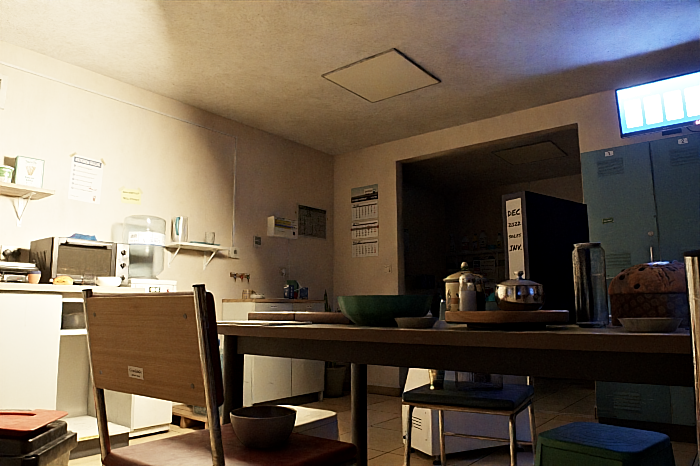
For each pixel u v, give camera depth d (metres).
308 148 5.080
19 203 2.992
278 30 2.942
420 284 5.835
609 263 3.188
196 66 3.375
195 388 0.866
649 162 3.108
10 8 2.664
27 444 1.162
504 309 0.981
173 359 0.897
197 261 3.949
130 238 3.232
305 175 5.010
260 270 4.444
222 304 4.074
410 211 6.491
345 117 4.306
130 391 0.983
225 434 1.233
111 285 2.805
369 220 4.988
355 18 2.823
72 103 3.296
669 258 2.985
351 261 5.077
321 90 3.768
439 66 3.392
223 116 4.267
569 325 1.154
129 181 3.566
